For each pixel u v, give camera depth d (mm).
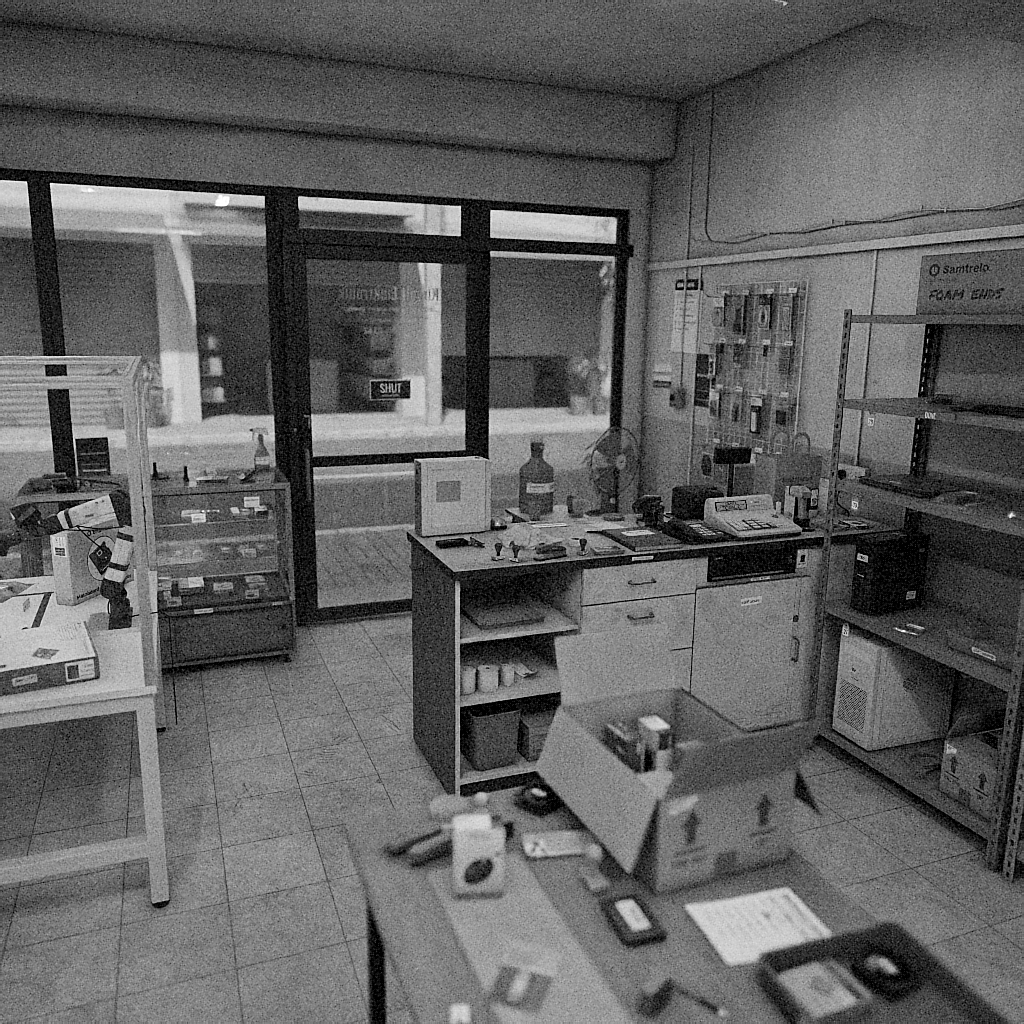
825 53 3981
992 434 3303
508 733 3278
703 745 1454
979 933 2584
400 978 1373
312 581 5065
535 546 3165
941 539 3553
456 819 1548
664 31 3888
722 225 4781
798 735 1552
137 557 2416
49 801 3217
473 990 1345
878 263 3769
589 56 4270
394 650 4728
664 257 5345
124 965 2411
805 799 1722
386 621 5179
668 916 1518
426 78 4560
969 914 2667
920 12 2749
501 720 3251
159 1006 2269
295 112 4364
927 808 3249
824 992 1305
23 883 2752
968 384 3387
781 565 3537
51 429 4505
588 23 3797
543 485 5175
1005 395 3241
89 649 2562
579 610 3252
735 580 3485
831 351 4067
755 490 4083
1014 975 2418
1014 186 3154
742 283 4597
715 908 1539
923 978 1373
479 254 5044
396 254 4872
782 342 4383
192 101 4189
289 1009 2265
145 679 2488
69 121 4248
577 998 1326
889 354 3744
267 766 3489
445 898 1550
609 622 3285
